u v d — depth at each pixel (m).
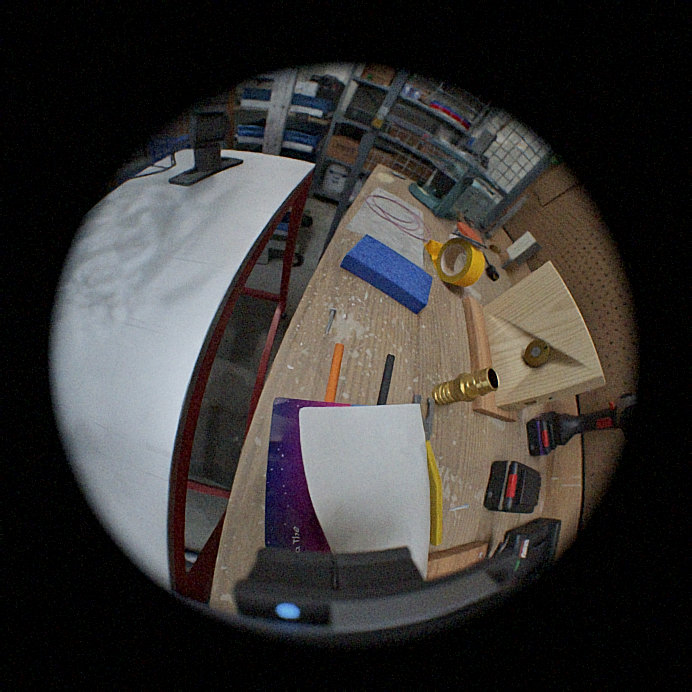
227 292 0.199
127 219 0.170
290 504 0.130
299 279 1.343
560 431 0.221
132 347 0.135
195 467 0.731
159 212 0.197
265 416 0.161
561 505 0.203
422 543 0.118
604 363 0.214
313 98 0.387
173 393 0.141
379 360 0.221
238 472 0.136
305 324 0.206
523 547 0.149
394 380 0.218
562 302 0.166
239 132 0.479
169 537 0.092
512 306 0.255
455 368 0.262
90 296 0.122
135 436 0.112
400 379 0.222
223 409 0.891
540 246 0.428
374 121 0.451
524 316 0.229
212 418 0.854
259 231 0.243
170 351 0.152
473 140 0.750
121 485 0.088
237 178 0.286
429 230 0.426
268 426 0.158
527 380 0.202
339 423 0.142
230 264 0.208
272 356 1.084
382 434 0.151
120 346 0.129
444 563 0.133
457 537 0.167
